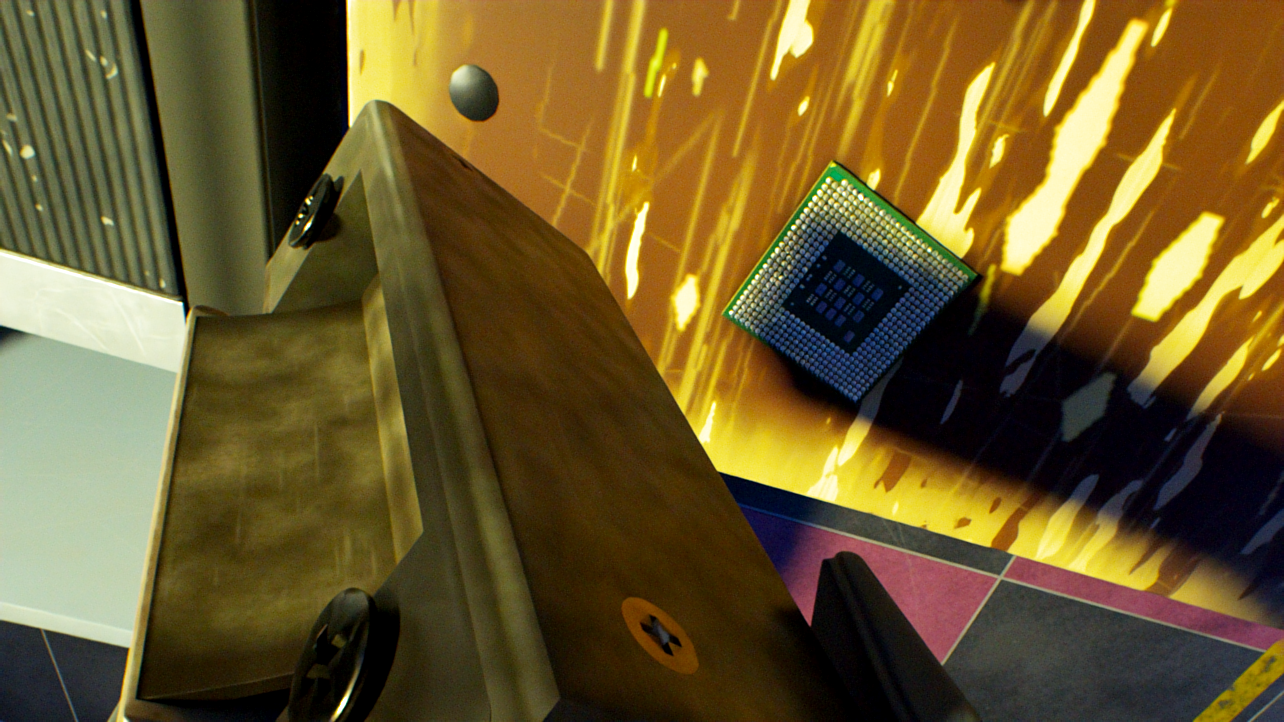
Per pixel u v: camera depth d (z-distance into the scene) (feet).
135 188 0.583
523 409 0.193
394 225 0.249
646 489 0.214
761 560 0.240
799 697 0.187
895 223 0.507
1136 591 3.895
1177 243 0.501
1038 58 0.449
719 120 0.486
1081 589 3.924
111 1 0.510
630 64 0.472
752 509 3.844
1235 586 0.659
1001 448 0.604
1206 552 0.642
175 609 0.203
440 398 0.181
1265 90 0.448
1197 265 0.507
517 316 0.242
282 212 0.604
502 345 0.215
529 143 0.506
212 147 0.560
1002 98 0.463
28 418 2.066
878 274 0.529
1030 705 4.464
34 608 1.708
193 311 0.308
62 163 0.578
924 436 0.605
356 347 0.295
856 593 0.217
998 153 0.481
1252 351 0.538
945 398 0.584
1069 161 0.479
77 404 2.134
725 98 0.478
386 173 0.278
